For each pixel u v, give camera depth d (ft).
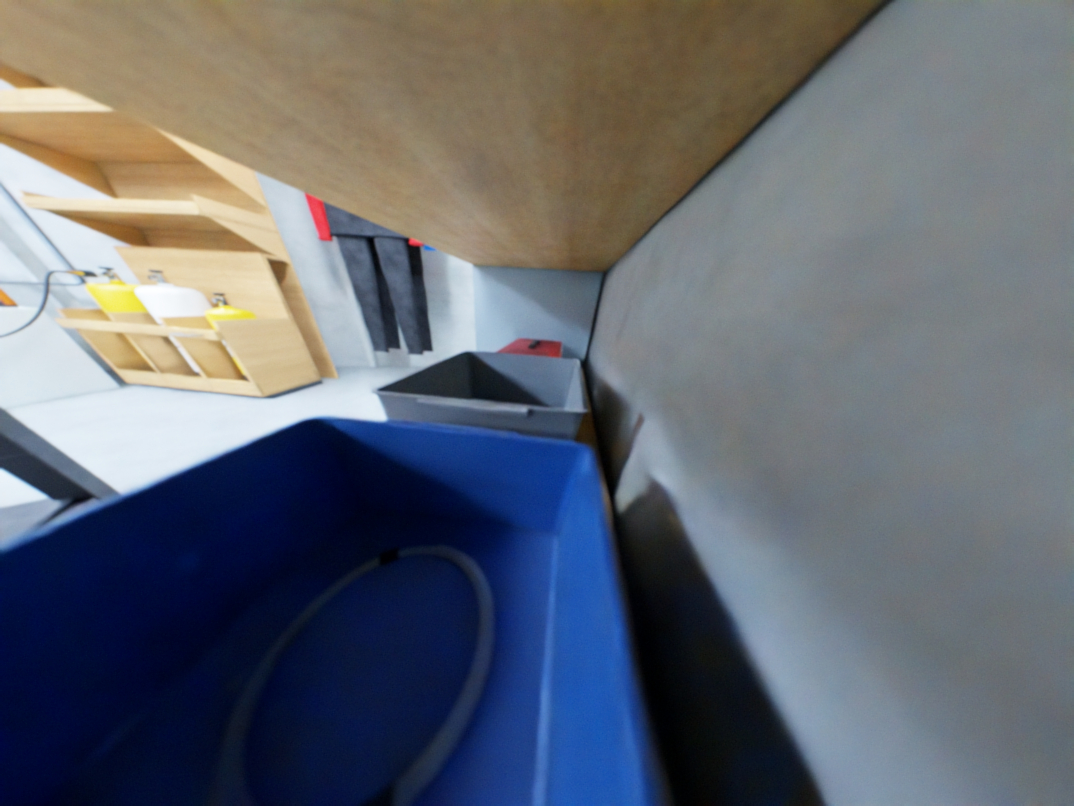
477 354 2.078
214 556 0.621
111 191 3.548
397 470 0.922
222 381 3.682
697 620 0.549
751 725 0.392
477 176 0.926
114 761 0.475
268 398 3.896
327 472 0.909
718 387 0.606
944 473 0.244
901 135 0.323
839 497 0.326
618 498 1.228
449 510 1.017
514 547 0.940
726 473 0.534
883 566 0.276
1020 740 0.188
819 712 0.311
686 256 0.905
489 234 1.718
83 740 0.466
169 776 0.464
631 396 1.287
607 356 2.147
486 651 0.635
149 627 0.530
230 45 0.481
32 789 0.422
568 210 1.198
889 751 0.250
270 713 0.539
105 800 0.439
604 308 2.814
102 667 0.477
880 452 0.293
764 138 0.587
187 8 0.421
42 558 0.406
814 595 0.336
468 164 0.848
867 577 0.287
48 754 0.433
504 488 0.902
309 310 4.232
